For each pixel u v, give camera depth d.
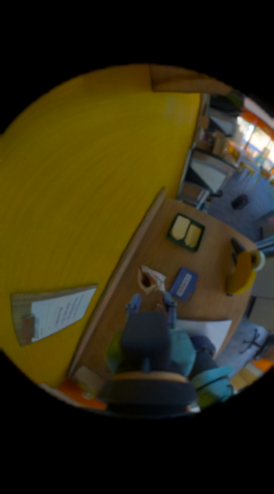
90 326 0.210
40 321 0.052
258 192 1.397
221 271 0.275
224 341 0.171
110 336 0.241
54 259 0.079
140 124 0.079
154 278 0.243
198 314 0.241
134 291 0.293
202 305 0.249
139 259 0.326
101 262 0.186
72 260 0.108
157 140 0.142
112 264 0.244
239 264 0.219
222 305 0.234
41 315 0.056
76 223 0.094
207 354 0.121
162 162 0.230
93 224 0.122
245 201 1.007
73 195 0.074
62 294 0.093
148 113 0.068
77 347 0.175
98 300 0.246
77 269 0.123
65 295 0.100
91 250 0.141
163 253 0.323
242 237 0.299
